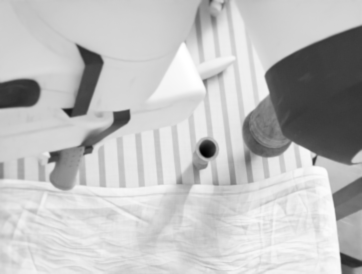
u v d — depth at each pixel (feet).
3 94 0.583
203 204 1.447
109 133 0.930
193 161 1.437
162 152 1.475
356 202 1.905
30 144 0.875
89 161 1.422
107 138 1.028
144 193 1.419
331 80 0.465
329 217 1.524
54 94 0.620
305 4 0.473
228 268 1.419
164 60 0.623
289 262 1.460
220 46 1.607
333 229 1.534
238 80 1.589
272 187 1.500
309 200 1.498
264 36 0.548
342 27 0.451
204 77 1.530
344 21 0.448
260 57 0.595
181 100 0.922
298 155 1.565
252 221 1.466
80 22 0.511
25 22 0.554
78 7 0.496
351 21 0.444
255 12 0.547
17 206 1.329
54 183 1.172
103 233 1.368
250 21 0.573
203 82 1.562
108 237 1.369
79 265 1.337
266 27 0.535
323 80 0.473
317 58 0.474
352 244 3.458
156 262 1.381
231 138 1.532
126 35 0.532
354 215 3.518
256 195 1.486
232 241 1.440
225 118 1.546
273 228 1.476
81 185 1.400
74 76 0.582
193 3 0.558
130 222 1.390
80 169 1.411
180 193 1.441
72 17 0.508
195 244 1.416
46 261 1.322
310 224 1.491
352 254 3.438
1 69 0.548
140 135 1.474
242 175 1.509
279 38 0.519
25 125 0.804
